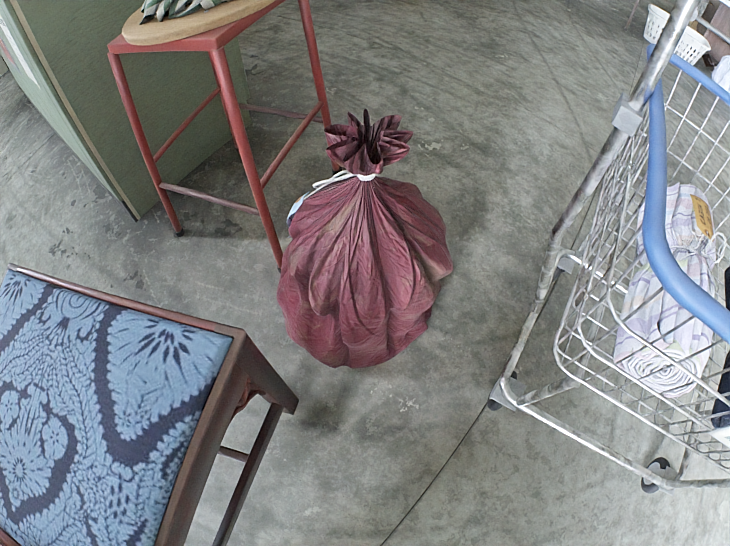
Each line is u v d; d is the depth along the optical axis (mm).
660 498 701
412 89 1342
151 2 438
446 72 1411
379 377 871
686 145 1347
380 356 844
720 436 298
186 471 379
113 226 1054
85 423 366
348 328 658
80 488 329
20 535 286
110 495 332
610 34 1871
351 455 791
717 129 1486
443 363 886
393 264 608
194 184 1122
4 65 1815
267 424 683
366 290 610
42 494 315
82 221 1067
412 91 1336
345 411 835
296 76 1381
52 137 1305
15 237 1046
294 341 827
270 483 757
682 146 1337
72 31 521
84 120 701
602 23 1961
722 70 1674
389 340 834
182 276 977
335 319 680
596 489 735
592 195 1135
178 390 406
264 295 956
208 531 695
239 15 473
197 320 463
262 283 971
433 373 876
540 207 1099
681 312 380
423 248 630
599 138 1281
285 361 883
